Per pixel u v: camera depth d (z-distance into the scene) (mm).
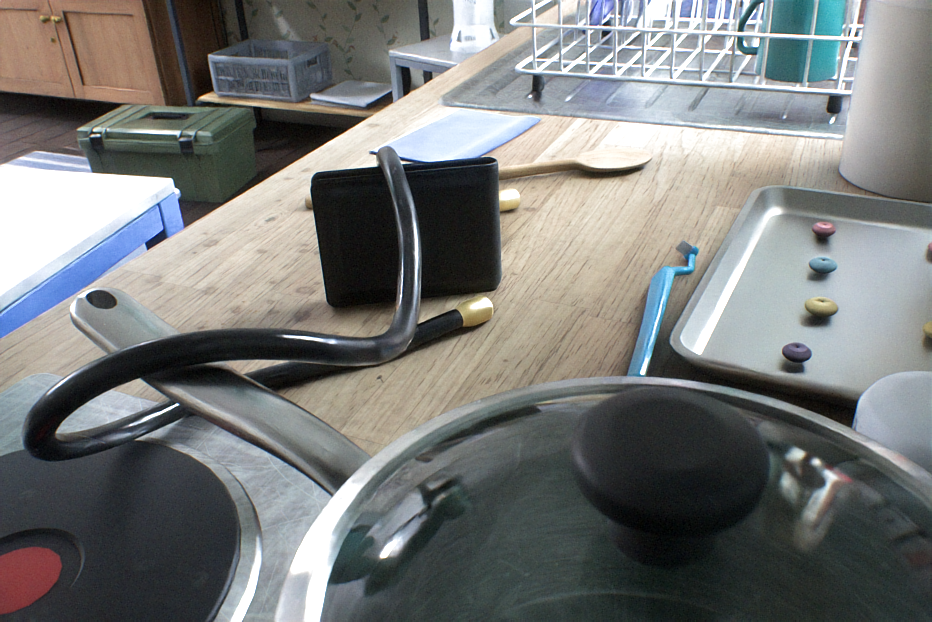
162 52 3550
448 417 263
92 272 858
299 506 387
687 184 705
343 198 518
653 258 594
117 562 352
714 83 874
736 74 900
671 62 882
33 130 4012
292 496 393
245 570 350
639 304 540
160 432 440
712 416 183
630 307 537
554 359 491
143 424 421
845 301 528
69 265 827
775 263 575
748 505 168
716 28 1087
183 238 661
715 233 623
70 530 370
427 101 945
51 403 309
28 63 3862
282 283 588
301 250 632
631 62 966
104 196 929
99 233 859
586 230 638
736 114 866
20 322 773
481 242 544
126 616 328
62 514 379
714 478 168
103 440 395
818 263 553
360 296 553
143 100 3670
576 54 1108
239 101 3488
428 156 786
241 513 378
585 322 524
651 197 685
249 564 352
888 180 655
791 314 518
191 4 3653
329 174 524
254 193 735
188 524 369
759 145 775
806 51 848
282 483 401
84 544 362
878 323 504
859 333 496
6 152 3751
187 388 304
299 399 469
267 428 281
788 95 906
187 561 351
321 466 269
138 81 3640
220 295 578
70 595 338
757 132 803
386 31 3521
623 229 636
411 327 398
